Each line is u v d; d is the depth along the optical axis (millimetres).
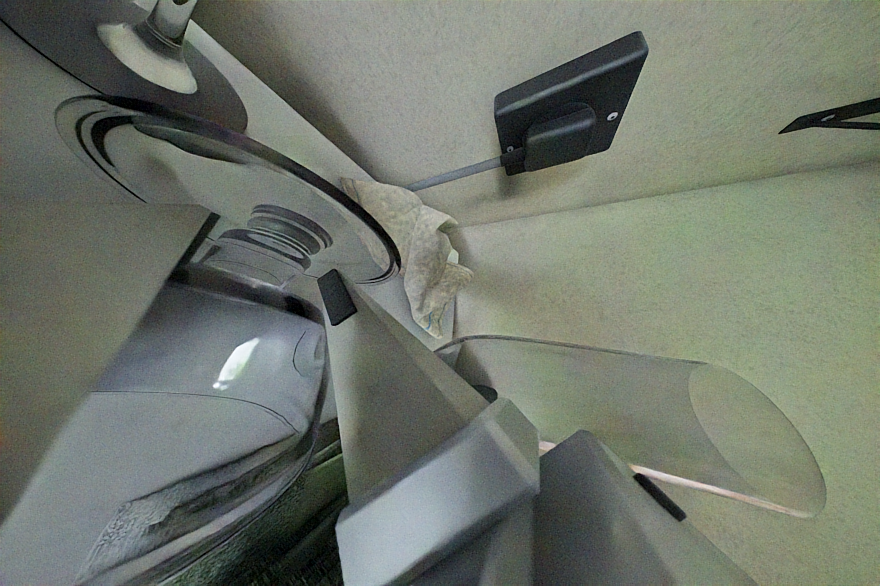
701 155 267
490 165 240
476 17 157
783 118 216
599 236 372
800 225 268
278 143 134
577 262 374
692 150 260
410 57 184
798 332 241
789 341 242
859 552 186
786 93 193
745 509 218
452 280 296
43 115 69
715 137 241
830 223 258
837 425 211
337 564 76
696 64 177
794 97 196
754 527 213
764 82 186
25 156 67
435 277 261
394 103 225
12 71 65
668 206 340
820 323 236
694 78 186
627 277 333
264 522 80
